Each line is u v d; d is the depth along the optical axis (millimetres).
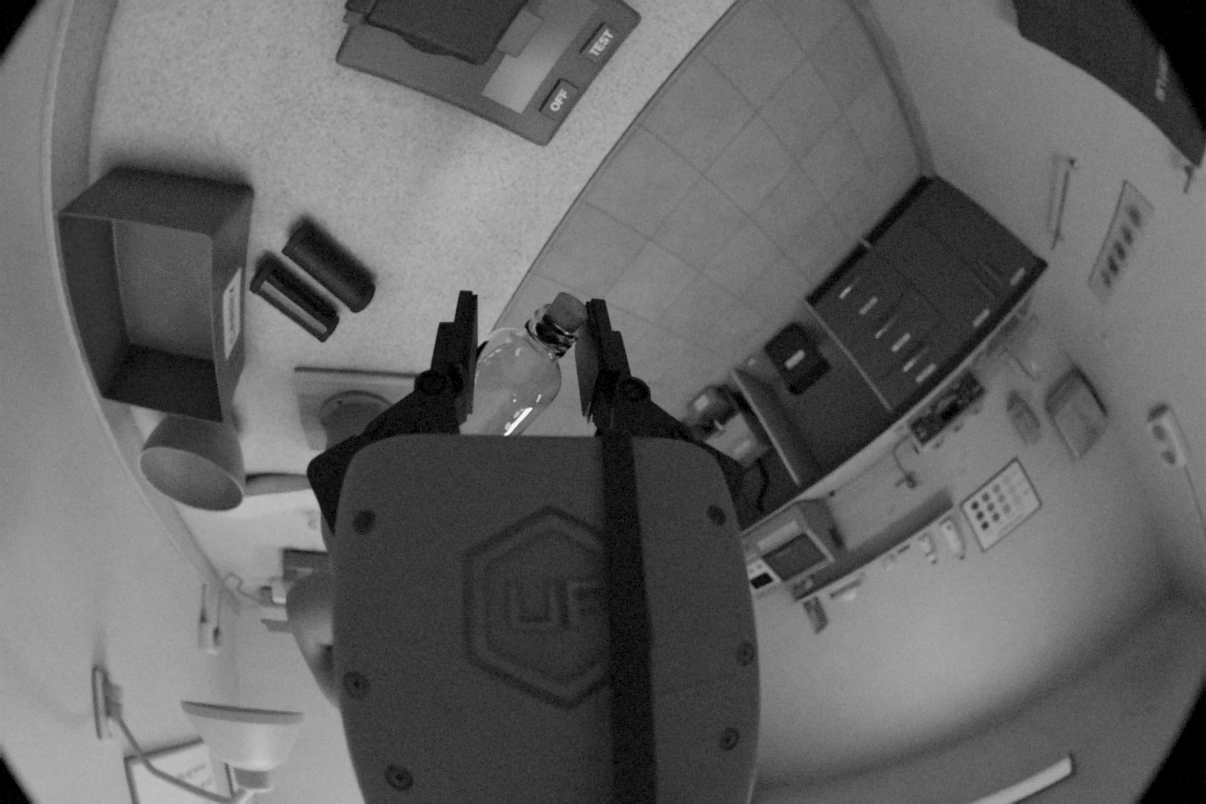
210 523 624
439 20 157
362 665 57
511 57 217
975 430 1447
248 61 154
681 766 55
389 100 243
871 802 974
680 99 993
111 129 102
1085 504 784
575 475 90
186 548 592
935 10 398
